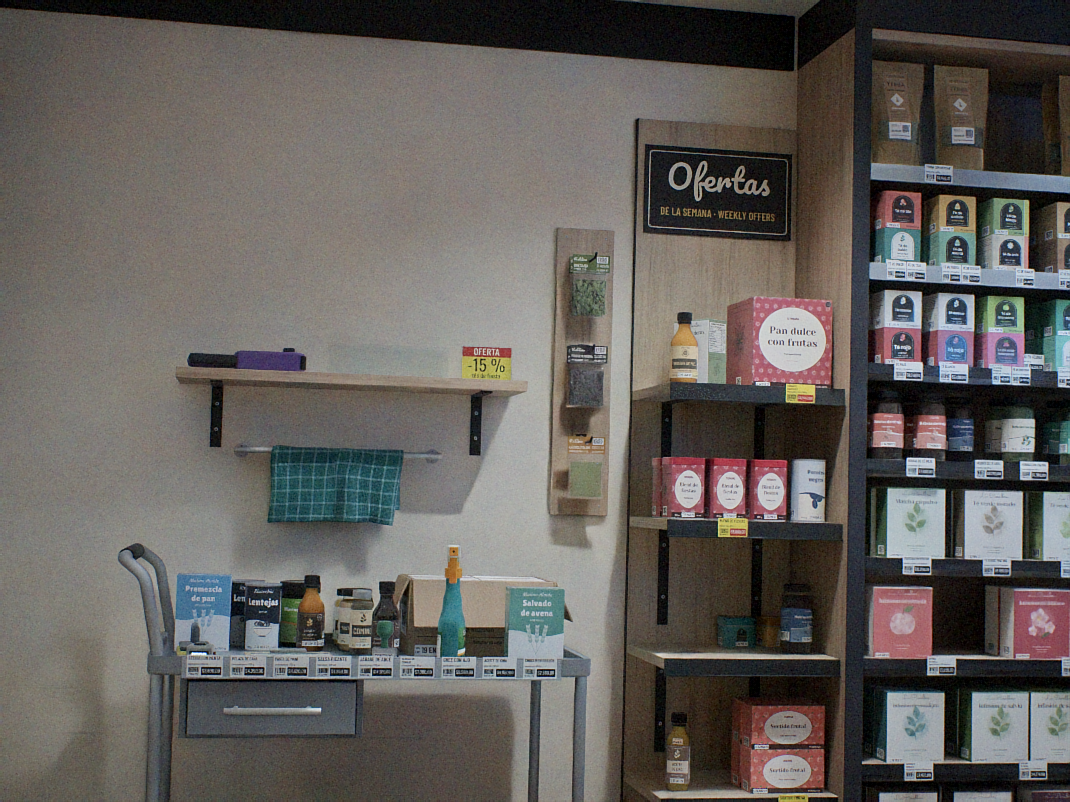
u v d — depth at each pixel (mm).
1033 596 3235
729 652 3239
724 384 3142
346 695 2740
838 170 3282
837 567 3203
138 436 3242
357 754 3290
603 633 3403
